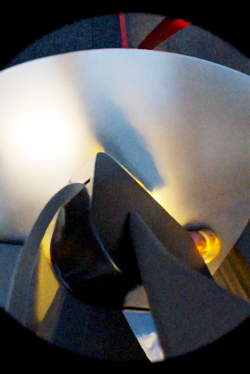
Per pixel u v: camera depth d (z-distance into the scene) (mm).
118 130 130
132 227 52
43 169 135
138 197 87
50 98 104
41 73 90
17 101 97
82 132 125
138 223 52
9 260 151
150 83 112
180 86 116
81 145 131
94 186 53
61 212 59
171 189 174
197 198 190
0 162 120
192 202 192
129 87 111
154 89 115
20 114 103
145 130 134
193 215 206
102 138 131
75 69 95
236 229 261
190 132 141
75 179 73
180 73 109
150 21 517
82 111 115
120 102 117
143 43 278
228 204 211
